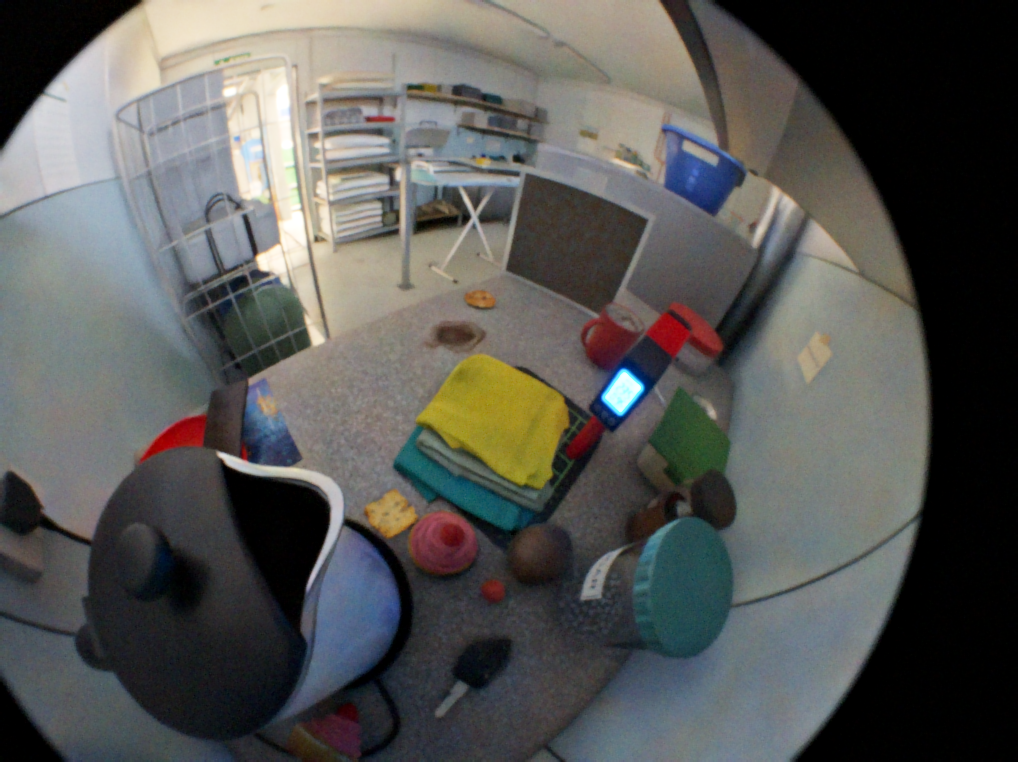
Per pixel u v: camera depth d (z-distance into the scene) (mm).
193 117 535
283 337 1196
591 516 300
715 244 404
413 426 364
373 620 132
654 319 588
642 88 1151
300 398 381
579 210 412
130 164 377
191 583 60
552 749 135
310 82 1314
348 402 381
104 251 301
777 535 122
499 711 176
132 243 469
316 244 2795
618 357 418
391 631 176
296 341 1315
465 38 1214
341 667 87
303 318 1316
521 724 165
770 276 394
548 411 354
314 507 107
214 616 56
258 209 798
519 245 545
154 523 68
